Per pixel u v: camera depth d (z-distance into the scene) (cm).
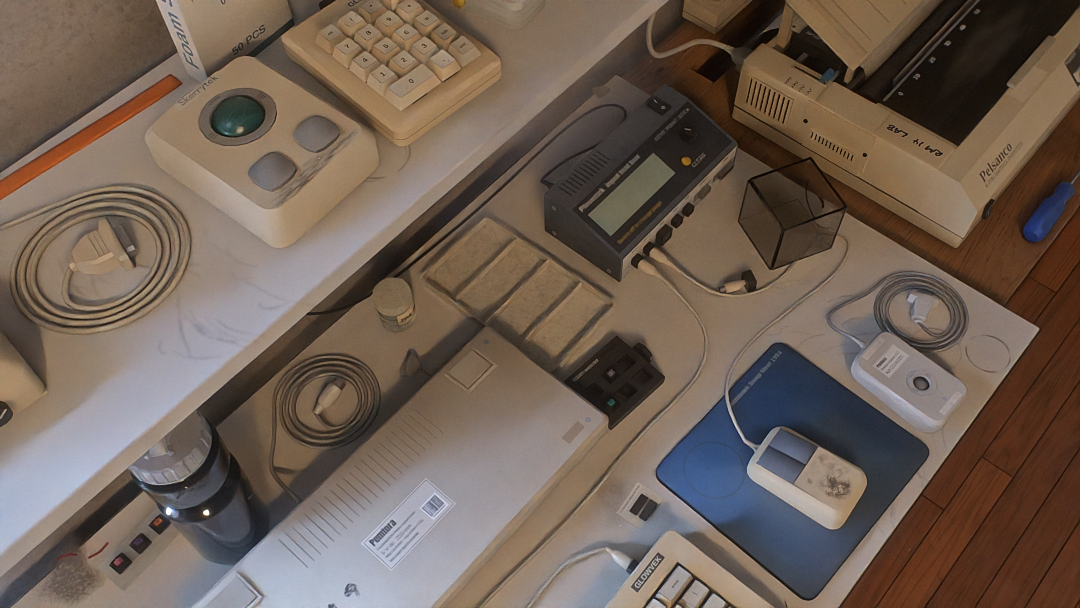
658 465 102.2
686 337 110.4
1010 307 198.2
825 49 124.5
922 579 170.6
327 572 93.1
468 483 97.4
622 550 98.1
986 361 108.2
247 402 107.3
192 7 69.0
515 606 95.5
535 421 100.7
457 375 103.4
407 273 115.5
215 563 98.2
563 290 113.6
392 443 99.7
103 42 73.6
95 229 68.3
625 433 104.6
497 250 116.6
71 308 65.0
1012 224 122.5
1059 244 205.8
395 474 98.0
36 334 64.0
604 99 129.0
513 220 119.2
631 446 103.4
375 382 107.7
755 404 105.5
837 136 120.4
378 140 72.0
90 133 72.5
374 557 93.8
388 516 95.8
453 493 96.9
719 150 117.7
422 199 69.5
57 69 72.0
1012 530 174.8
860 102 119.2
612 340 108.9
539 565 97.5
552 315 111.5
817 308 112.1
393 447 99.5
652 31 141.4
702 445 103.2
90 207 68.8
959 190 113.5
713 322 111.4
